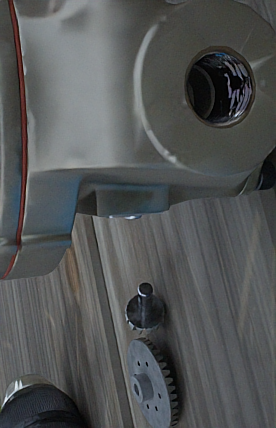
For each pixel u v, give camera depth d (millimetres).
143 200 152
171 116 117
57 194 122
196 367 228
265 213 184
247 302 195
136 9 113
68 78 115
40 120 116
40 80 115
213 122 121
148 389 245
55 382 389
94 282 314
